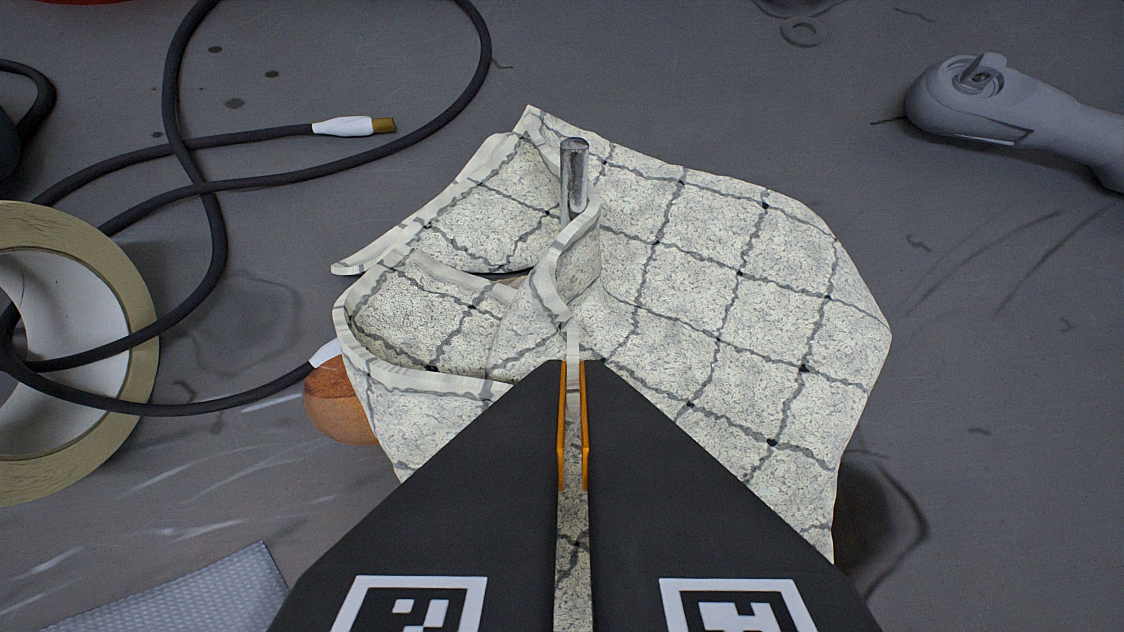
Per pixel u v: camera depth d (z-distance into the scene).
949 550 0.231
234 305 0.261
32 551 0.223
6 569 0.221
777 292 0.238
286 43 0.317
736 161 0.296
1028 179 0.296
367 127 0.288
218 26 0.320
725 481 0.108
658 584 0.081
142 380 0.239
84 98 0.300
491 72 0.313
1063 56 0.326
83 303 0.226
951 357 0.261
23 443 0.202
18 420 0.216
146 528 0.227
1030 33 0.332
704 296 0.236
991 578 0.228
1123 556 0.232
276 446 0.239
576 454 0.212
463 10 0.329
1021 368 0.259
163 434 0.240
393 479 0.235
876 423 0.249
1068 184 0.296
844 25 0.332
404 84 0.309
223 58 0.312
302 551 0.225
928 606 0.224
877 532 0.232
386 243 0.269
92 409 0.221
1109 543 0.234
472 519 0.096
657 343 0.218
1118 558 0.232
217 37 0.317
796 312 0.234
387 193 0.284
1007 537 0.233
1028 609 0.224
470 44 0.320
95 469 0.234
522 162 0.272
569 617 0.193
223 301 0.261
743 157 0.297
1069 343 0.264
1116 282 0.276
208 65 0.310
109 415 0.222
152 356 0.245
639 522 0.095
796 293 0.236
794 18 0.329
